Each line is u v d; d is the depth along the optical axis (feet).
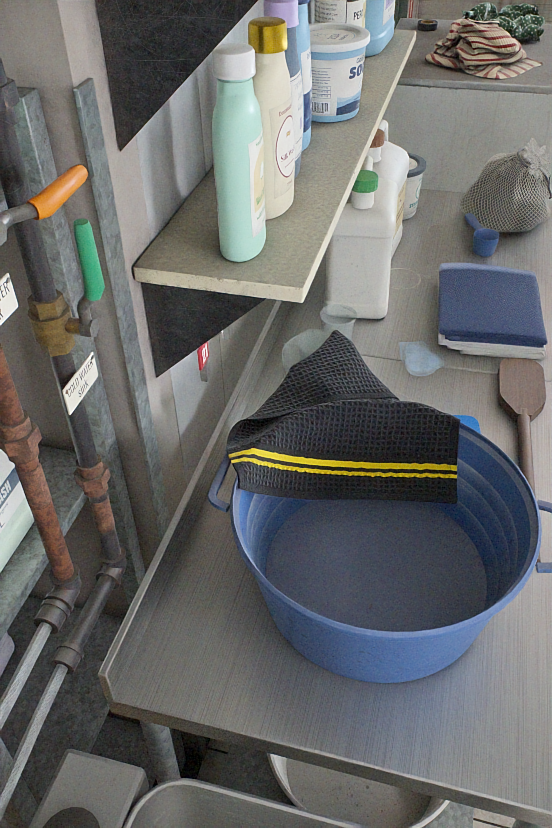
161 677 3.037
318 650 2.900
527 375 4.367
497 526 3.247
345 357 3.816
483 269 5.076
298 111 3.426
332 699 2.952
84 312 2.129
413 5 11.743
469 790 2.687
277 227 3.258
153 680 3.028
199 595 3.332
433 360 4.603
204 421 4.350
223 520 3.660
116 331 3.052
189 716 2.911
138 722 5.526
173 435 3.858
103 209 2.683
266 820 2.802
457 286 4.961
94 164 2.569
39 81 2.430
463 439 3.347
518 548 3.008
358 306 4.877
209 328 3.203
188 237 3.204
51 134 2.543
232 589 3.353
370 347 4.721
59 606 2.486
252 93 2.720
